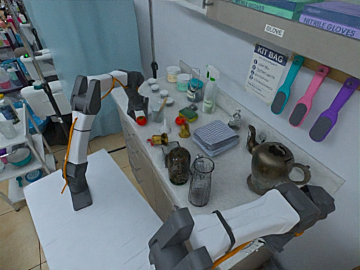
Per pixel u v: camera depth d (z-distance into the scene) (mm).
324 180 811
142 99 1063
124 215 800
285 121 900
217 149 954
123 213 806
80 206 813
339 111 700
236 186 844
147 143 1017
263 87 942
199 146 991
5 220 1633
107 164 982
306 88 773
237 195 814
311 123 800
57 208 816
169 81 1460
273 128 961
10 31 3209
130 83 935
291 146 895
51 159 1930
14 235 1551
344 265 875
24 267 1401
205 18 1138
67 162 800
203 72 1319
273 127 969
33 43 2870
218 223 323
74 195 848
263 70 912
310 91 717
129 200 847
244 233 321
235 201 795
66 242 725
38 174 1648
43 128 2037
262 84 942
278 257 1257
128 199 850
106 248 713
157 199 1293
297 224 368
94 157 1012
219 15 684
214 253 293
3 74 2251
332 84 692
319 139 738
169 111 1214
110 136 2358
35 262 1424
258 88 969
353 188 741
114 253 702
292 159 701
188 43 1361
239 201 795
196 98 1286
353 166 717
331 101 712
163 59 1773
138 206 828
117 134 2385
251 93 1020
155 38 1777
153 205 1502
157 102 1280
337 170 771
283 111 893
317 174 829
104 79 787
